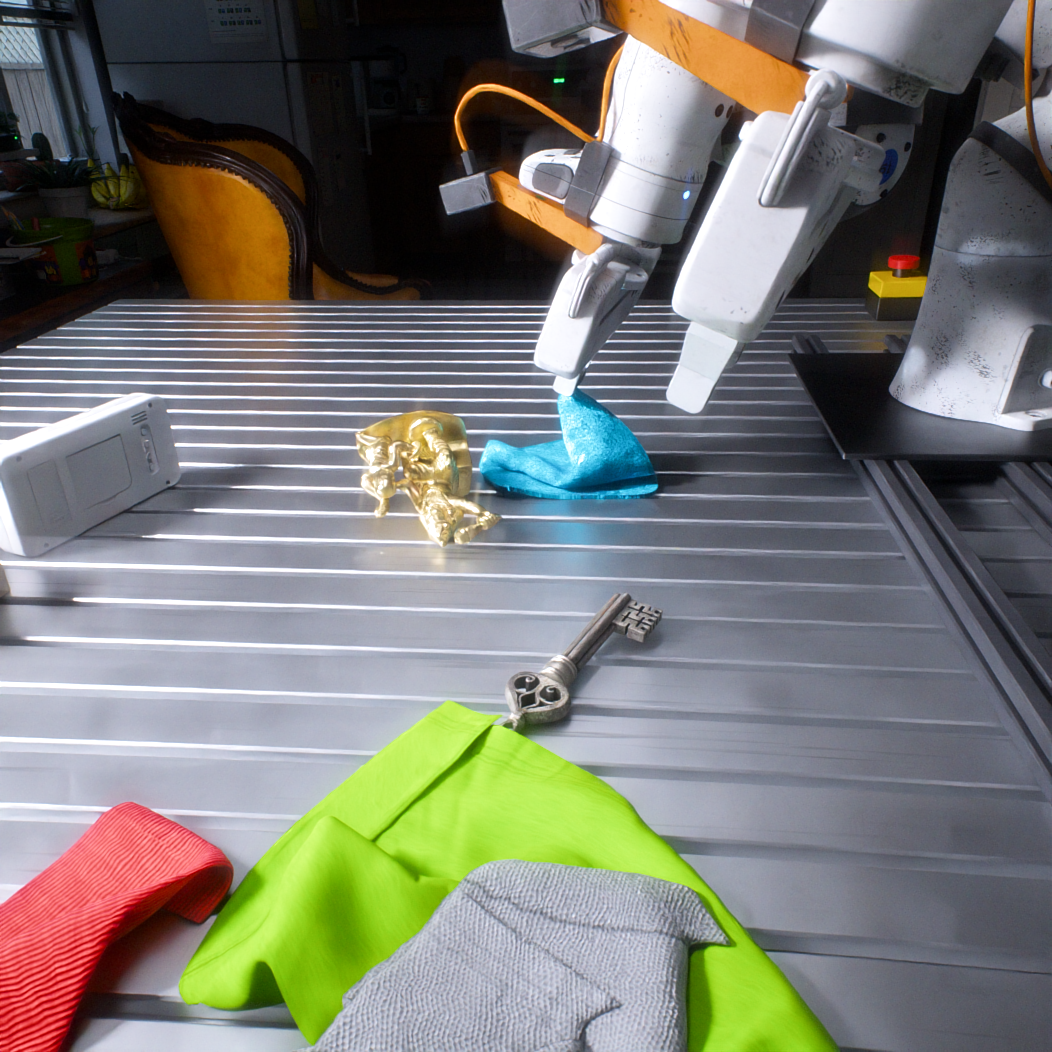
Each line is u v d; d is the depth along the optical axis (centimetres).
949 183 79.0
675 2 58.9
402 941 36.7
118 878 41.5
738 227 31.8
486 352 118.8
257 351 120.6
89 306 207.5
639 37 38.5
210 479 83.0
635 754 48.6
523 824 43.9
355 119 406.9
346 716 52.1
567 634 59.0
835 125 58.8
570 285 64.1
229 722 51.9
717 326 33.5
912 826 43.8
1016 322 77.5
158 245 319.6
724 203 31.8
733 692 53.2
